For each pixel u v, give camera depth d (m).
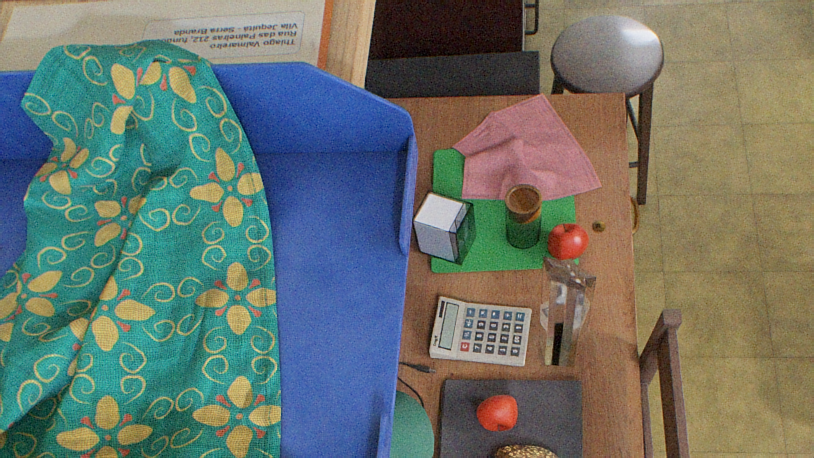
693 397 1.886
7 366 0.329
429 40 1.496
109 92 0.345
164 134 0.366
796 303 1.970
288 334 0.349
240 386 0.334
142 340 0.347
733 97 2.275
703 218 2.104
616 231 1.206
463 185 1.264
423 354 1.144
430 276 1.200
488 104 1.340
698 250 2.062
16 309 0.353
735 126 2.228
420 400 1.109
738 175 2.154
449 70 1.495
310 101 0.358
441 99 1.354
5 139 0.394
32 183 0.373
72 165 0.371
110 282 0.347
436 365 1.134
